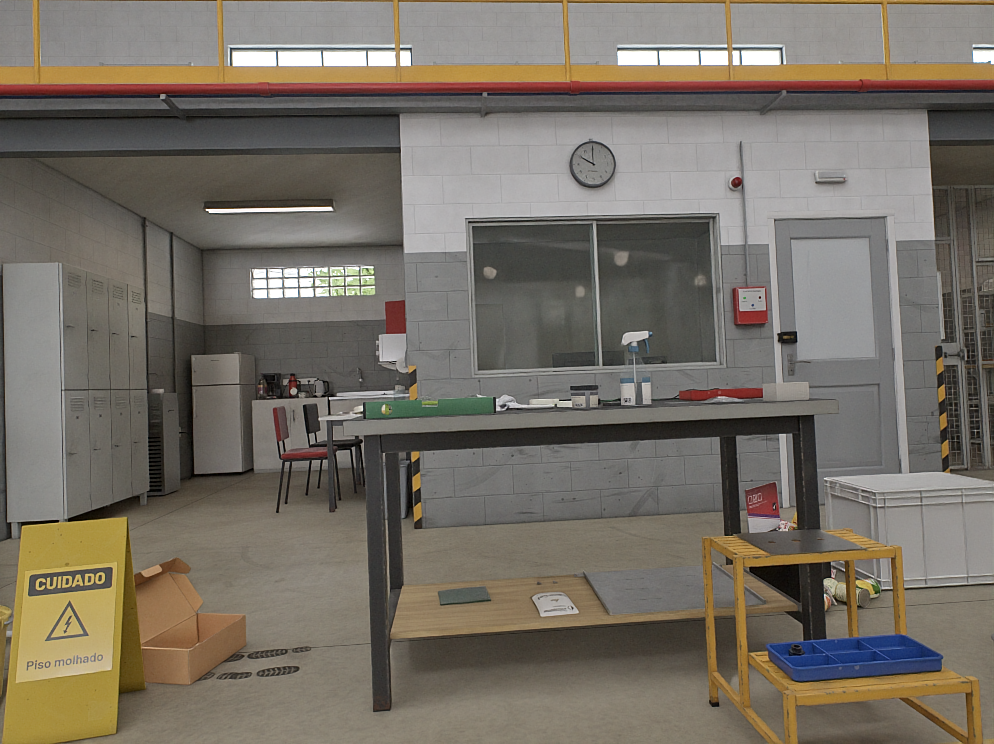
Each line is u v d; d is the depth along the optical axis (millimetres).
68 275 4502
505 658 2139
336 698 1908
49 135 4121
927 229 4490
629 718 1728
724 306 4362
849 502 2854
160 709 1884
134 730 1771
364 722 1764
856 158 4467
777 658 1481
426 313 4210
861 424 4429
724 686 1685
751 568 2671
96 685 1773
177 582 2395
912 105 4447
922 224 4488
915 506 2666
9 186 4521
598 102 4239
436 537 3904
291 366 8052
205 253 8018
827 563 2707
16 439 4373
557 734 1664
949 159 5698
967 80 4262
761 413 1879
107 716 1760
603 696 1854
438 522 4172
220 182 5519
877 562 2673
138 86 3854
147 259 6556
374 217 6840
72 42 7979
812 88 4190
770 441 4356
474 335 4265
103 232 5736
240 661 2201
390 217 6866
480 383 4221
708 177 4383
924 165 4503
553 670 2035
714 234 4429
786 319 4409
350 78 4270
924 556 2657
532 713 1775
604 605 2041
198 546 3923
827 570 2703
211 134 4198
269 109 4100
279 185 5662
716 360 4414
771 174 4417
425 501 4170
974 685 1389
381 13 8280
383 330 8152
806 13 8715
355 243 8011
